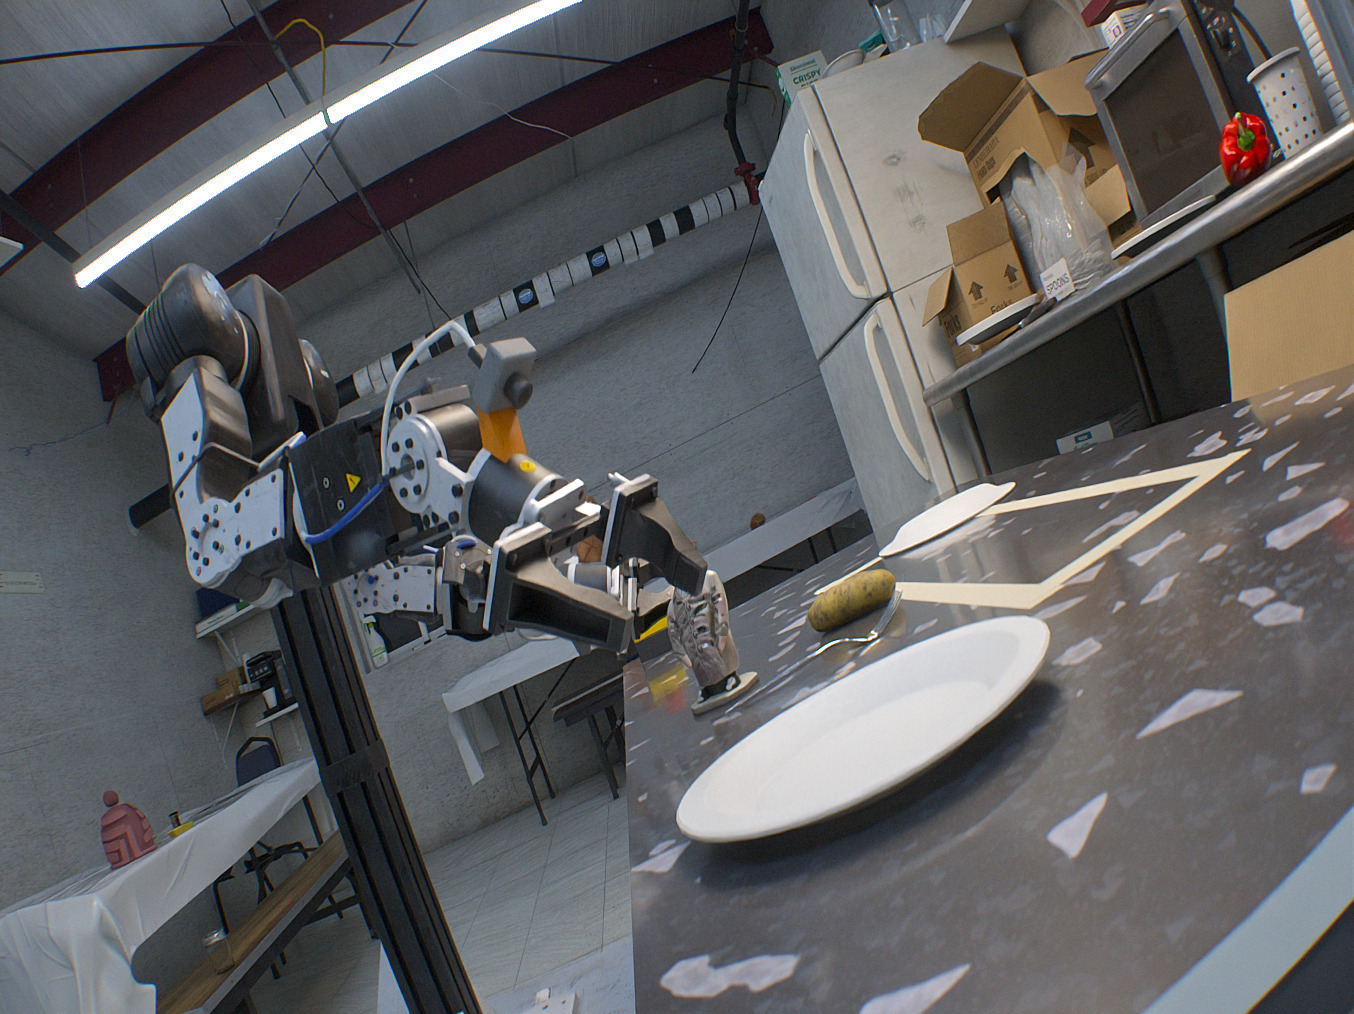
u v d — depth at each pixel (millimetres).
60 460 3758
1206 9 1257
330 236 4581
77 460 3943
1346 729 216
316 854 3366
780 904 356
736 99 4560
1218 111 1296
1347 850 182
